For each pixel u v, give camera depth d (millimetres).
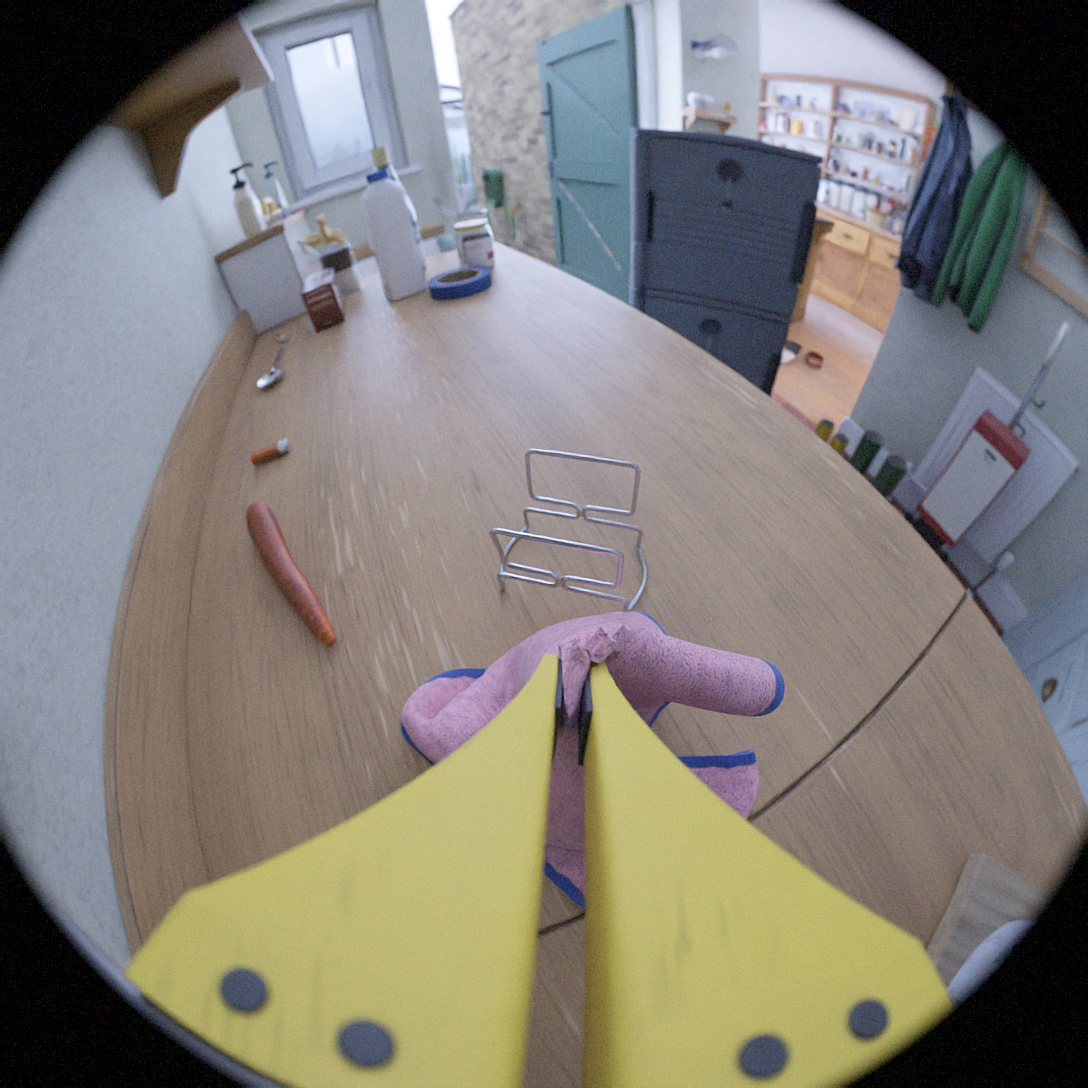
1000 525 891
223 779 190
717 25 681
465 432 361
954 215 555
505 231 3338
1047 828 91
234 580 286
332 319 588
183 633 250
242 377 541
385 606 262
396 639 247
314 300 546
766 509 283
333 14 421
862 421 1445
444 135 944
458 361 446
